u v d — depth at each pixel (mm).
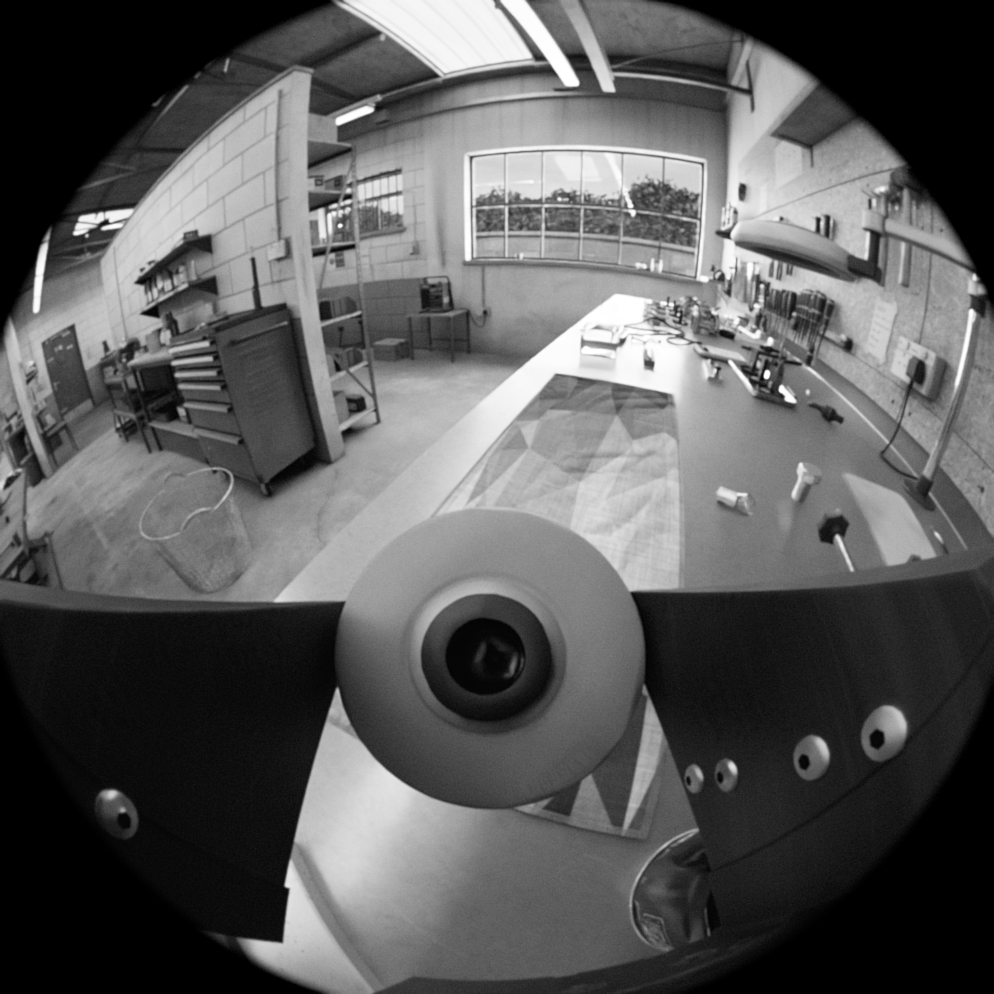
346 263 3947
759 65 616
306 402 1946
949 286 222
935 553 254
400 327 4266
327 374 1916
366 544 305
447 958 74
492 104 2303
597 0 696
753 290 1558
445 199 3137
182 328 2032
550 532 90
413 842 129
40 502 1825
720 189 2185
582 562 87
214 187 1236
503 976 66
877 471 421
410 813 142
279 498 1870
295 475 2057
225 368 1343
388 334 4381
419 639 80
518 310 3669
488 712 70
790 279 1071
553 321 3611
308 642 69
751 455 436
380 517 334
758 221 299
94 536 1517
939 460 309
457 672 120
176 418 2247
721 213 2329
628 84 1782
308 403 1945
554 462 407
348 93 1968
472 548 89
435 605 83
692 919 53
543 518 92
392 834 131
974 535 233
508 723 72
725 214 1824
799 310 957
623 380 649
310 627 71
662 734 174
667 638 70
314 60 1309
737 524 323
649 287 3047
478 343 4055
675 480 381
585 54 1522
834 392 780
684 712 60
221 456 1776
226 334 1286
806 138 528
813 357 945
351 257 3877
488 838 133
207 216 1375
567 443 443
